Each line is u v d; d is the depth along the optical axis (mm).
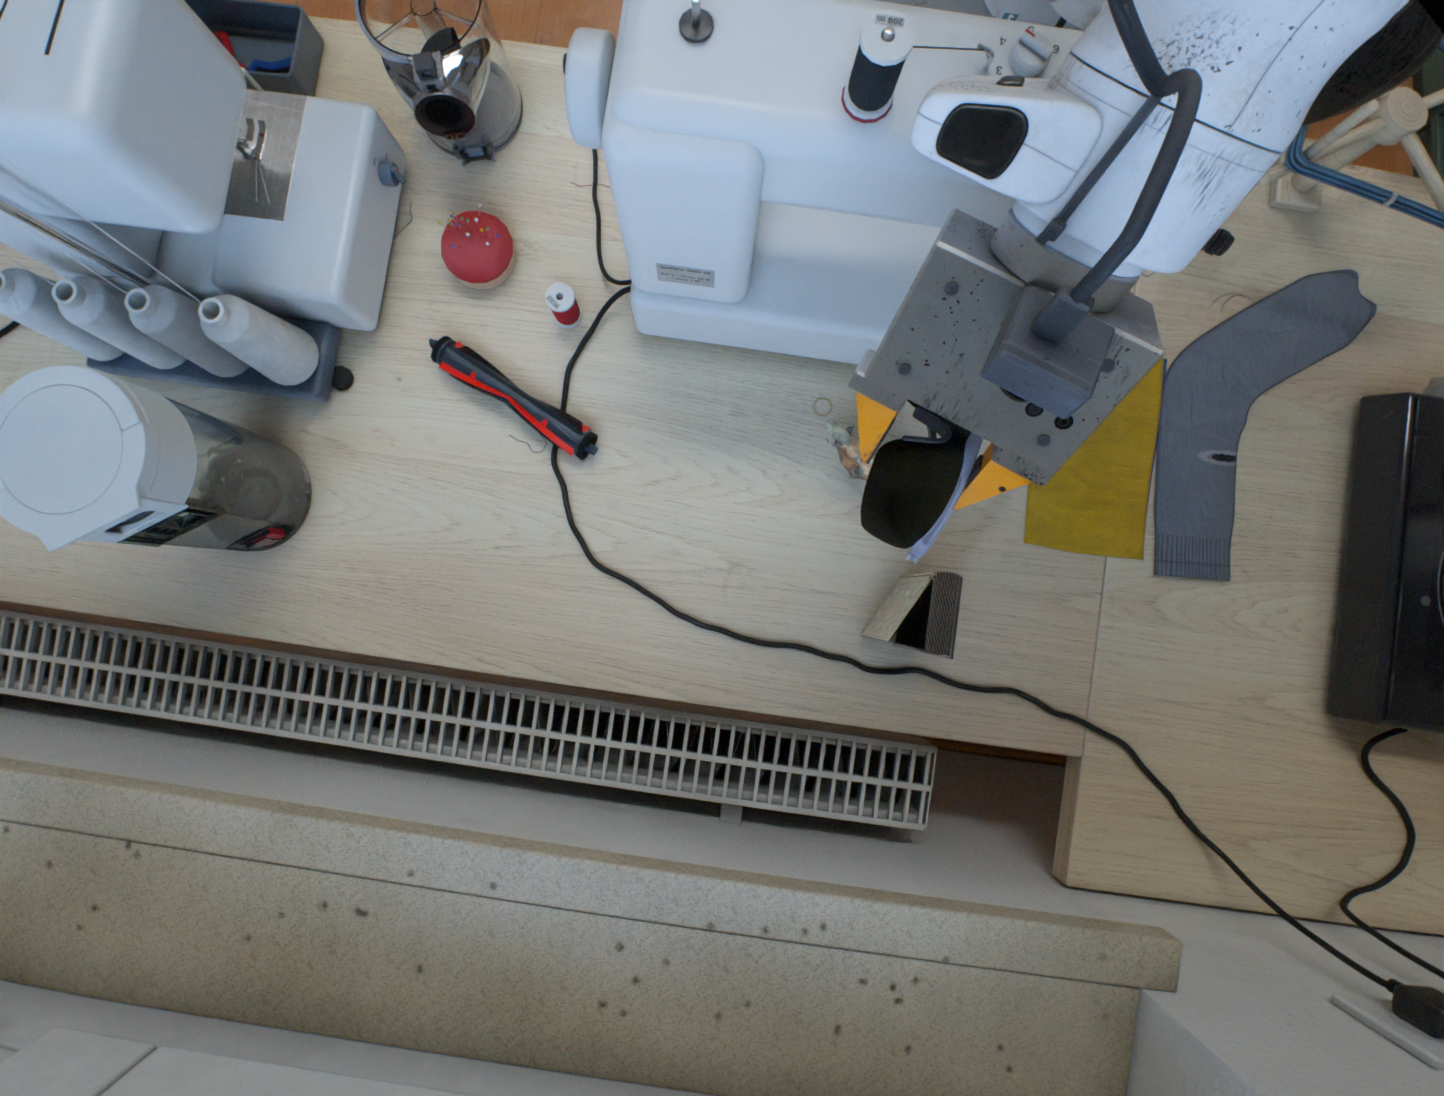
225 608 665
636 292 591
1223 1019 454
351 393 673
